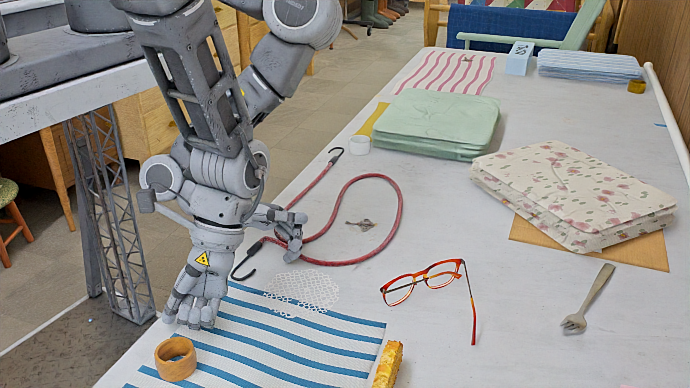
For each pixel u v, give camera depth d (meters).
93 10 0.837
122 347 1.448
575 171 0.998
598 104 1.452
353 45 4.919
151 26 0.489
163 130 2.638
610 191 0.932
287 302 0.758
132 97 2.444
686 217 0.953
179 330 0.710
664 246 0.868
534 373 0.648
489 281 0.800
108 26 0.850
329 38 0.805
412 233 0.911
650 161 1.149
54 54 0.756
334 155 1.174
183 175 0.765
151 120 2.542
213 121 0.569
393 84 1.593
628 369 0.652
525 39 2.413
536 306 0.752
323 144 3.035
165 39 0.499
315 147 3.000
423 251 0.866
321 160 1.153
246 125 0.619
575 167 1.012
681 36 1.501
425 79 1.632
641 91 1.525
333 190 1.040
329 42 0.820
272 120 3.346
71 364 1.395
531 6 2.538
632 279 0.802
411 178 1.082
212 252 0.657
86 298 1.622
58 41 0.820
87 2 0.831
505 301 0.761
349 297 0.770
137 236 1.430
